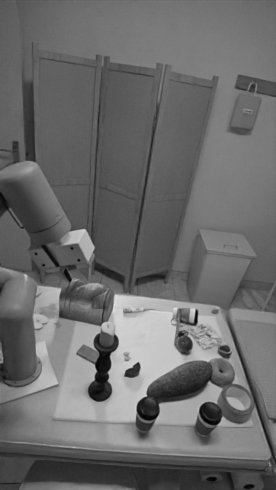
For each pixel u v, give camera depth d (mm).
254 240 2528
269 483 1145
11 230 2276
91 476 860
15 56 1672
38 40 1779
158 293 2486
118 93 1790
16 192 450
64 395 884
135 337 1124
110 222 2224
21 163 469
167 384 899
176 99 1727
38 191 465
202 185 2269
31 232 499
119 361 1020
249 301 2533
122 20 1730
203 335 1191
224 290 2320
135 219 2069
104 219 2247
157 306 1302
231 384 951
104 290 1134
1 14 1583
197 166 2192
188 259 2630
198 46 1800
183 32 1761
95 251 2442
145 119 1756
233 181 2254
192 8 1701
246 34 1766
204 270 2210
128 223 2129
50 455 778
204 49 1808
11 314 733
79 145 1958
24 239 2310
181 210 2241
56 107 1763
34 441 765
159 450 794
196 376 922
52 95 1717
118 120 1860
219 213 2393
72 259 546
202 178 2240
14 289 785
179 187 2104
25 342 811
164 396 894
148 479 1058
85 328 1125
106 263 2414
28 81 1897
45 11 1709
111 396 905
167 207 2142
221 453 809
